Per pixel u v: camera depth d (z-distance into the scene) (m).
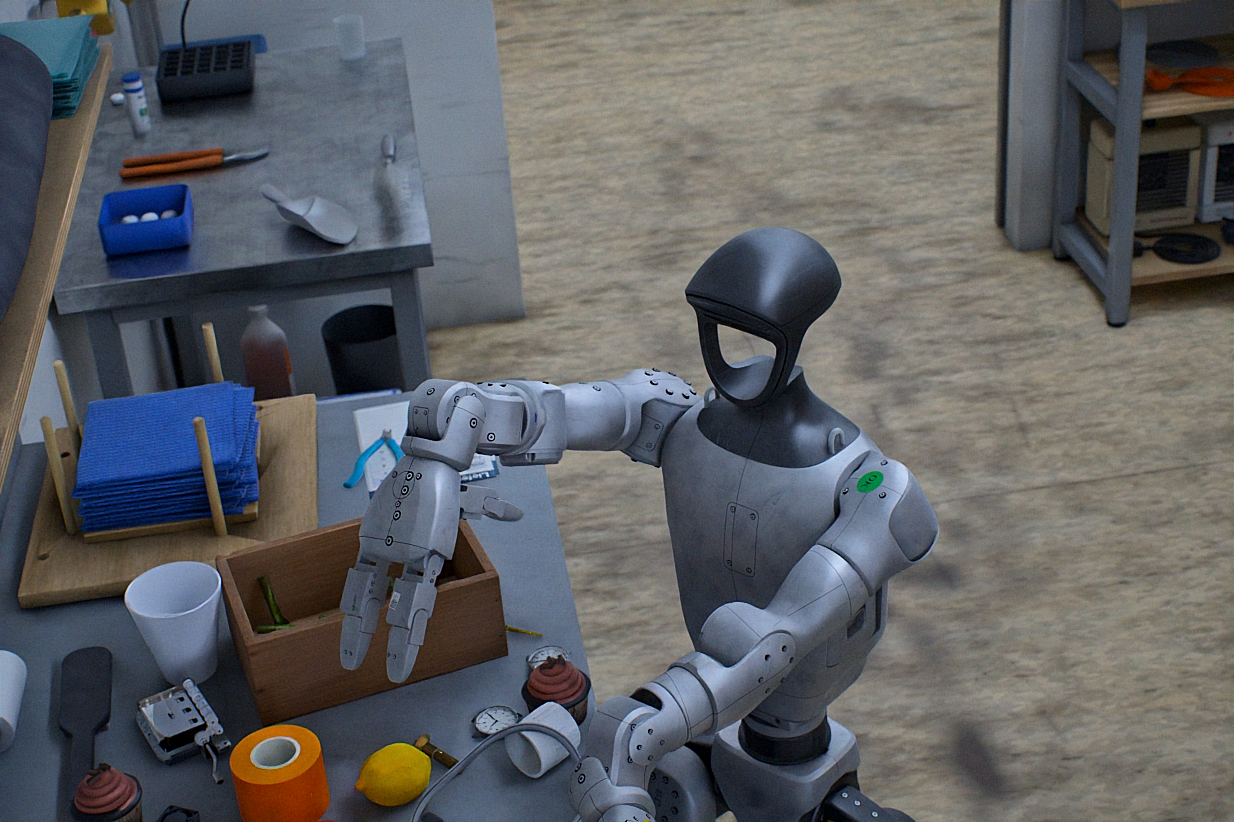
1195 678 3.199
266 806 1.711
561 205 5.074
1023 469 3.793
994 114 5.394
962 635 3.347
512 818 1.724
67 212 1.724
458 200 4.361
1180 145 4.301
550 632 1.961
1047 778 3.015
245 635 1.828
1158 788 2.976
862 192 5.001
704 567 1.827
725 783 1.975
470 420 1.548
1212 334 4.208
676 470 1.822
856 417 4.015
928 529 1.704
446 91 4.235
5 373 1.454
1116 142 4.079
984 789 3.004
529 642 1.949
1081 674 3.230
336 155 3.130
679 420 1.837
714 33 6.160
